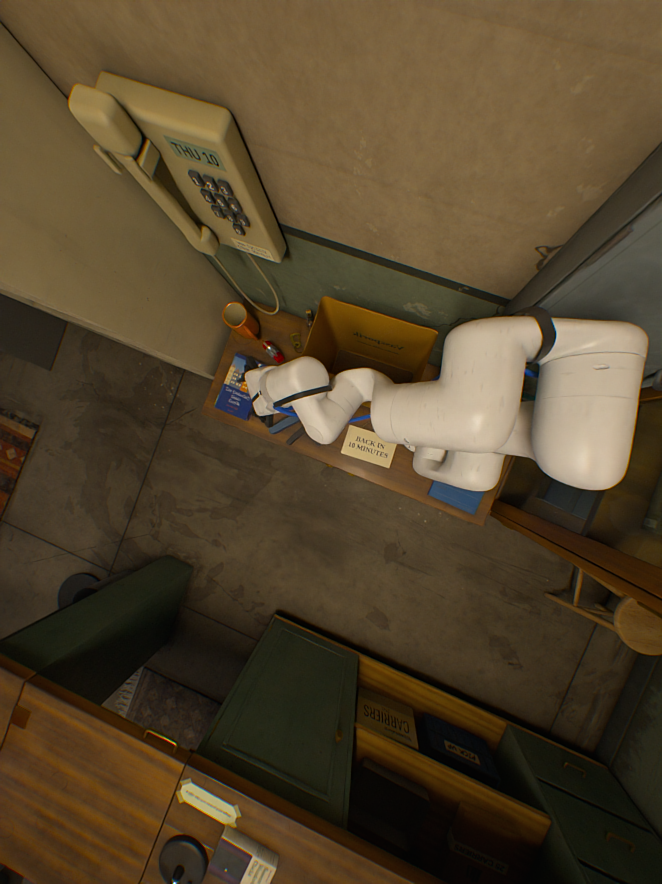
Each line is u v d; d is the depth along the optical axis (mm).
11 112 350
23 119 361
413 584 1714
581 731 1631
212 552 1828
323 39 232
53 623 1153
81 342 1907
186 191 425
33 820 920
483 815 1167
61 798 910
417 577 1712
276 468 1788
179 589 1758
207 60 279
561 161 250
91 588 1710
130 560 1879
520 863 1176
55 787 912
